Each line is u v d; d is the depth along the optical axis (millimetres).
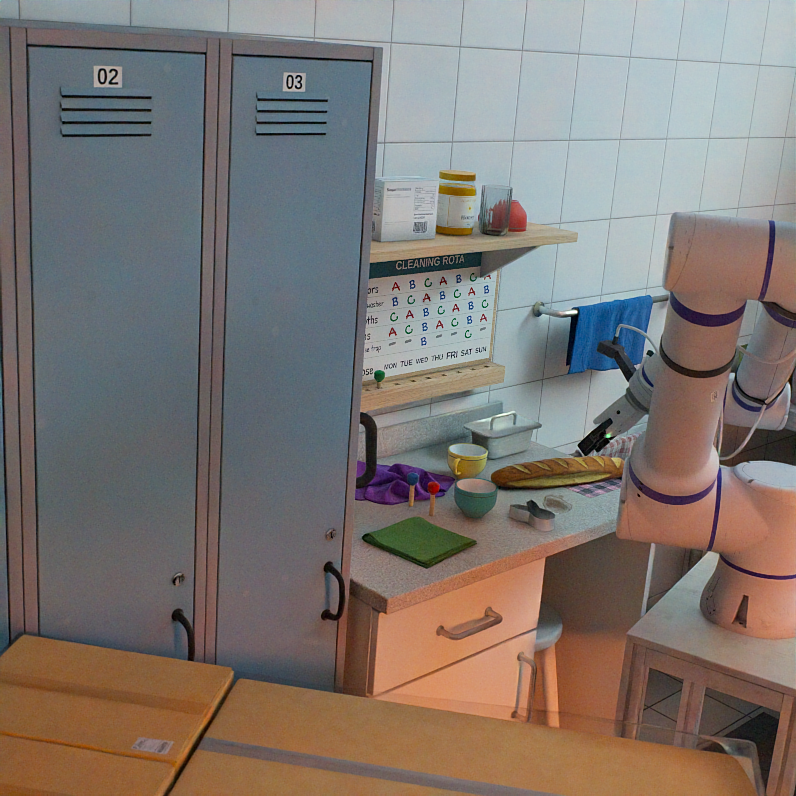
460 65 2584
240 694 1480
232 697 1472
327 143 1799
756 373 2099
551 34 2753
